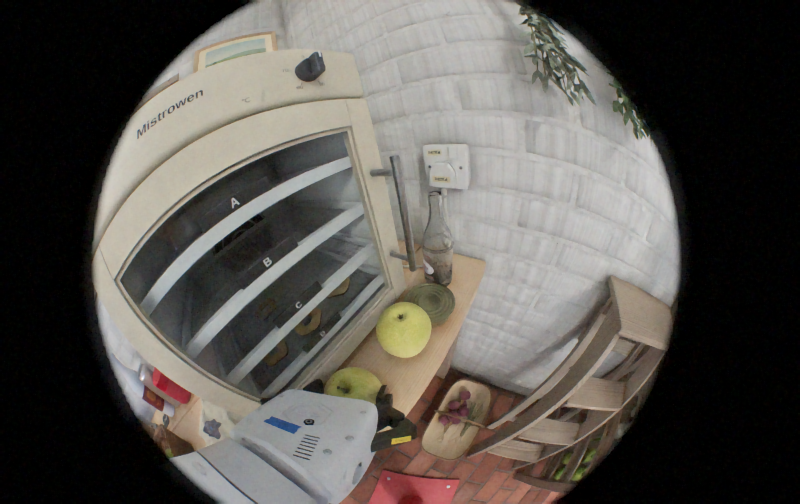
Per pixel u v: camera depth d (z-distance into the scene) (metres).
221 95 0.053
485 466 0.406
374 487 0.422
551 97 0.111
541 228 0.271
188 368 0.076
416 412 0.792
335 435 0.079
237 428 0.057
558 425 0.230
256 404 0.141
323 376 0.235
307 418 0.095
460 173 0.287
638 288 0.103
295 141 0.130
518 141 0.209
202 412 0.150
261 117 0.092
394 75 0.239
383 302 0.314
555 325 0.352
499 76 0.145
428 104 0.256
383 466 0.541
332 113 0.141
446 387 0.873
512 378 0.634
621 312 0.113
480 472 0.383
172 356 0.062
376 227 0.254
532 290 0.360
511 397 0.692
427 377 0.238
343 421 0.097
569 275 0.269
